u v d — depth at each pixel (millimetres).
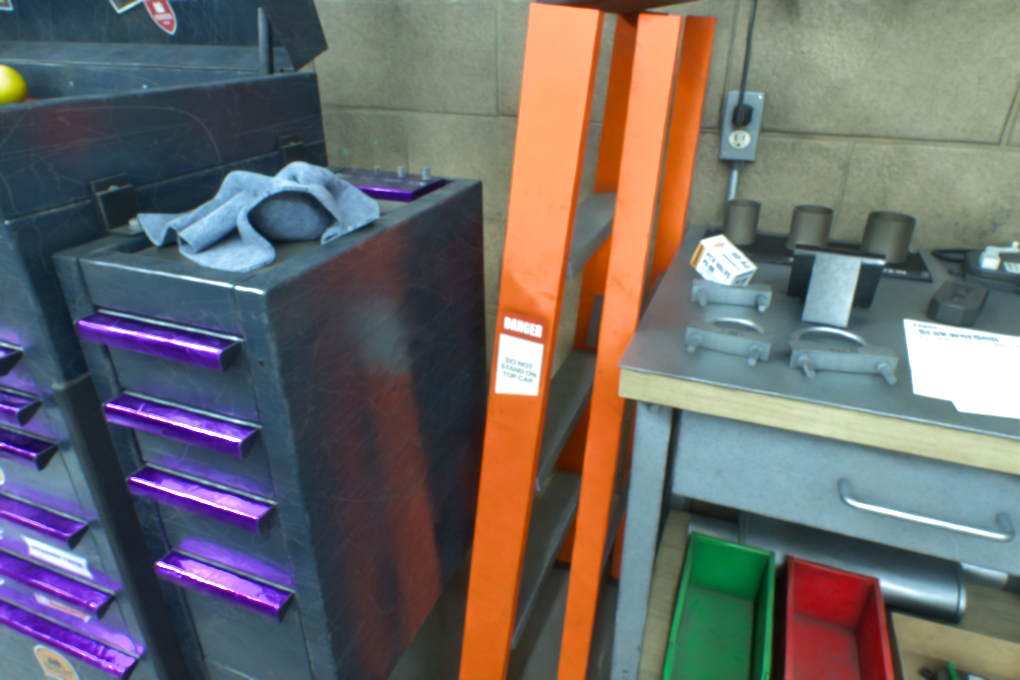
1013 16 904
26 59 1043
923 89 976
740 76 1057
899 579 1104
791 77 1031
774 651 1079
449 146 1294
